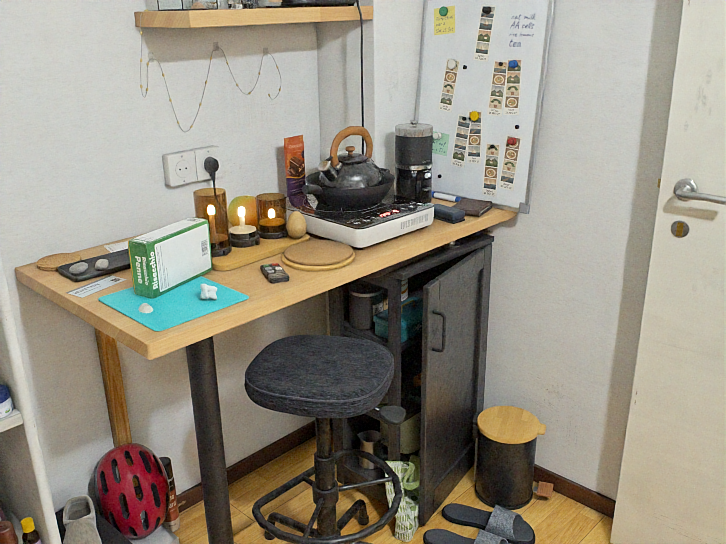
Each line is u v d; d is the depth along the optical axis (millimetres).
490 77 2020
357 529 2137
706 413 1762
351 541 1687
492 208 2076
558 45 1890
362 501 2108
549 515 2181
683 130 1610
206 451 1624
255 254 1679
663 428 1848
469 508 2184
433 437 2062
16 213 1650
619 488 1983
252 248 1720
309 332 2467
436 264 1987
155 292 1471
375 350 1774
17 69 1575
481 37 2018
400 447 2331
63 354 1820
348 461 2325
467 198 2102
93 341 1873
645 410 1866
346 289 2174
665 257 1719
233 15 1669
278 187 2211
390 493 2089
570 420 2187
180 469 2192
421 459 2048
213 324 1383
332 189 1838
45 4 1585
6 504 1620
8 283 1674
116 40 1725
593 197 1939
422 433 2017
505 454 2137
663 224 1700
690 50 1553
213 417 1600
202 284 1453
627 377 2013
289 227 1761
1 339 1303
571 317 2088
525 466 2163
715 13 1501
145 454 1930
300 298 1540
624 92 1802
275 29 2061
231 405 2284
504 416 2223
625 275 1935
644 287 1906
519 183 2013
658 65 1726
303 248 1712
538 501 2243
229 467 2332
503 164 2038
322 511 1853
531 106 1948
